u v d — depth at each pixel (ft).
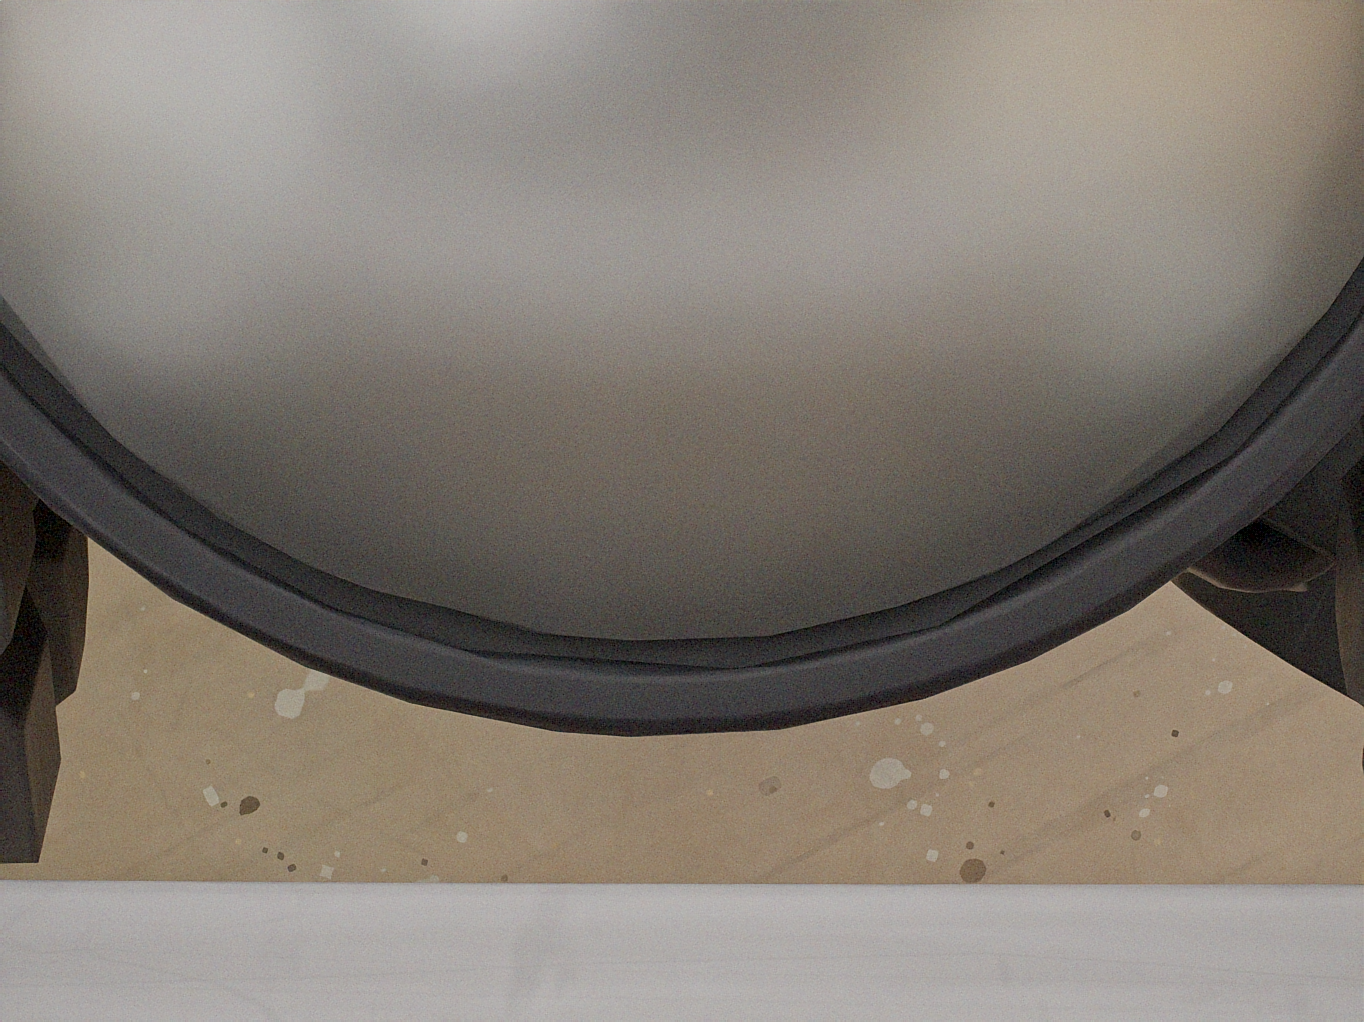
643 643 0.442
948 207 0.438
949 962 0.364
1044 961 0.364
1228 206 0.438
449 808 1.298
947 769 1.298
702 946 0.366
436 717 1.299
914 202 0.438
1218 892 0.376
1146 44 0.438
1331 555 0.563
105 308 0.438
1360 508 0.535
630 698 0.436
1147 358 0.438
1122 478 0.438
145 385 0.438
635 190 0.438
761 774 1.298
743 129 0.438
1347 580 0.539
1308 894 0.375
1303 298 0.438
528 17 0.438
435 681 0.436
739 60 0.438
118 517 0.437
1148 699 1.298
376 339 0.438
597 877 1.298
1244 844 1.297
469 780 1.299
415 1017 0.357
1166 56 0.438
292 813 1.299
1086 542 0.441
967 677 0.436
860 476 0.438
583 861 1.298
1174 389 0.438
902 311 0.438
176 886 0.377
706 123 0.438
